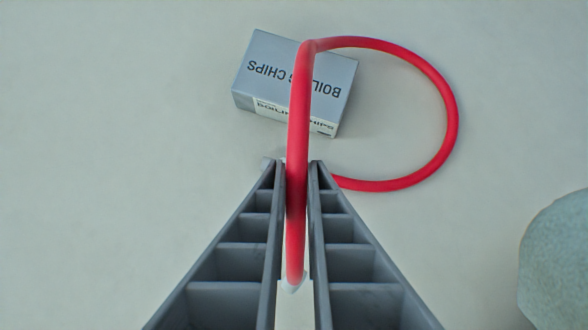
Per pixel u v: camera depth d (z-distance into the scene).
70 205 0.267
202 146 0.279
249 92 0.257
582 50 0.304
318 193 0.124
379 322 0.089
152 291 0.255
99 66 0.292
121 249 0.261
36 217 0.265
